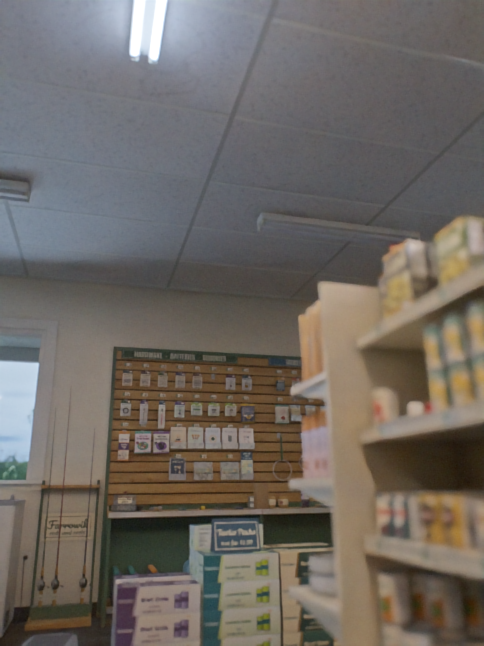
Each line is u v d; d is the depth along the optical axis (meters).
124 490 4.344
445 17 2.127
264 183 3.275
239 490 4.589
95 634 3.556
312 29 2.173
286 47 2.264
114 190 3.334
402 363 1.606
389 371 1.586
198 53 2.290
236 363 4.909
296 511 4.304
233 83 2.462
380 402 1.438
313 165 3.097
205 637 2.577
